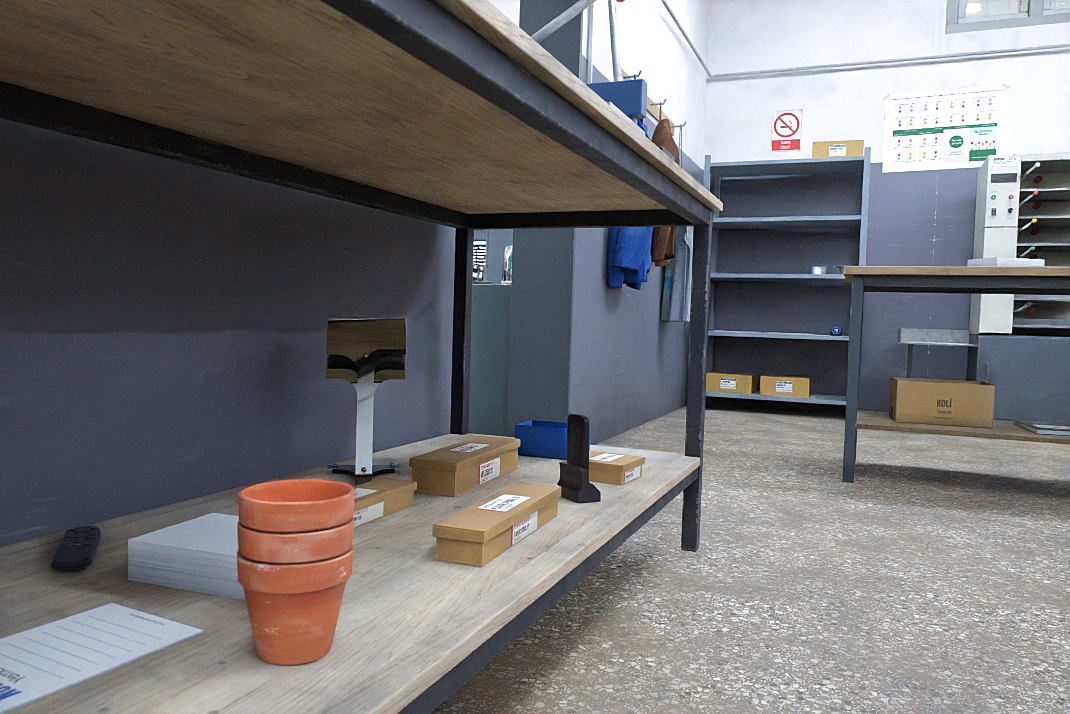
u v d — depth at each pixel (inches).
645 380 175.73
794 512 97.11
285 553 28.70
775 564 75.78
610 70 142.95
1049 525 94.58
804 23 211.73
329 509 29.33
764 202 216.93
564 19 58.31
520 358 132.14
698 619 61.12
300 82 39.12
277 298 65.17
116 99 43.47
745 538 84.64
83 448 49.54
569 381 129.14
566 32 127.48
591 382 141.06
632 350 164.84
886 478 121.01
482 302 141.99
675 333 201.11
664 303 184.97
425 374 87.67
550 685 49.37
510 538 45.64
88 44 34.39
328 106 43.55
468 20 30.20
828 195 210.62
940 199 200.53
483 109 43.15
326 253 70.77
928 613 63.97
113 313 51.07
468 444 65.99
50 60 36.83
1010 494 111.97
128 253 51.90
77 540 42.50
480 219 87.12
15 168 44.83
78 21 31.62
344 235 73.07
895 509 100.43
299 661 29.73
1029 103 192.60
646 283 172.75
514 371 132.62
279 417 66.05
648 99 165.07
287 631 29.31
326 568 29.36
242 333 61.70
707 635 58.04
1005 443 163.18
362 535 47.38
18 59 36.84
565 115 40.55
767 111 215.97
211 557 36.82
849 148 195.80
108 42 34.04
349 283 74.10
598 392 145.04
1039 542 86.75
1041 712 47.86
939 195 200.59
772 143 215.61
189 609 34.95
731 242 220.60
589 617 60.83
